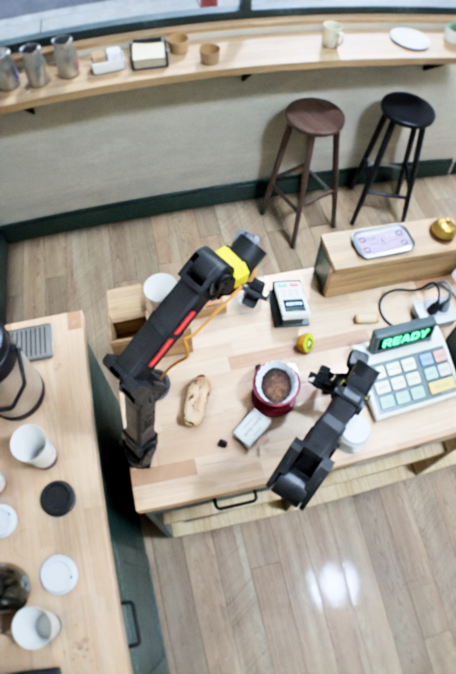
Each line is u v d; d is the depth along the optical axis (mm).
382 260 1329
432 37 2037
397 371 1274
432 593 1833
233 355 1356
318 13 1988
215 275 804
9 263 2652
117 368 840
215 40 1946
